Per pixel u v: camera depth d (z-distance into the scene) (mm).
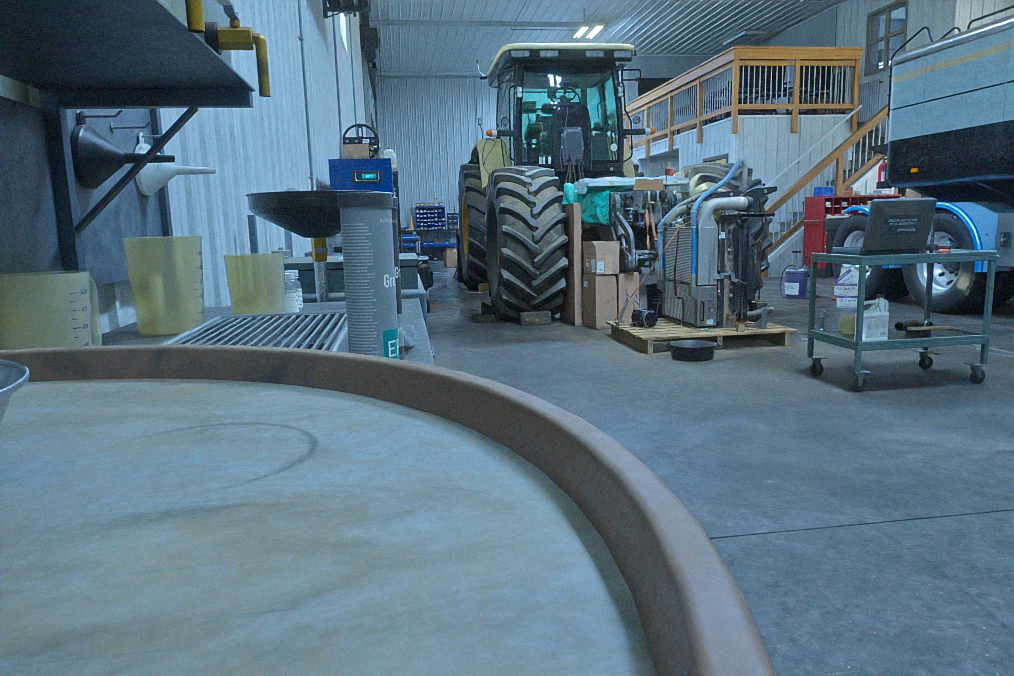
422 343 1225
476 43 18364
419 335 1314
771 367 5212
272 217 2109
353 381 363
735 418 3928
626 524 173
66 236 1293
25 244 1169
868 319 4394
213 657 143
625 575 168
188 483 242
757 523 2582
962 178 7314
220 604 163
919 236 4290
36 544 198
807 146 13680
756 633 116
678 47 19435
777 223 13840
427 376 326
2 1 780
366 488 233
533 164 10391
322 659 141
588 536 192
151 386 395
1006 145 6730
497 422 278
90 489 239
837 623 1939
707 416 3983
